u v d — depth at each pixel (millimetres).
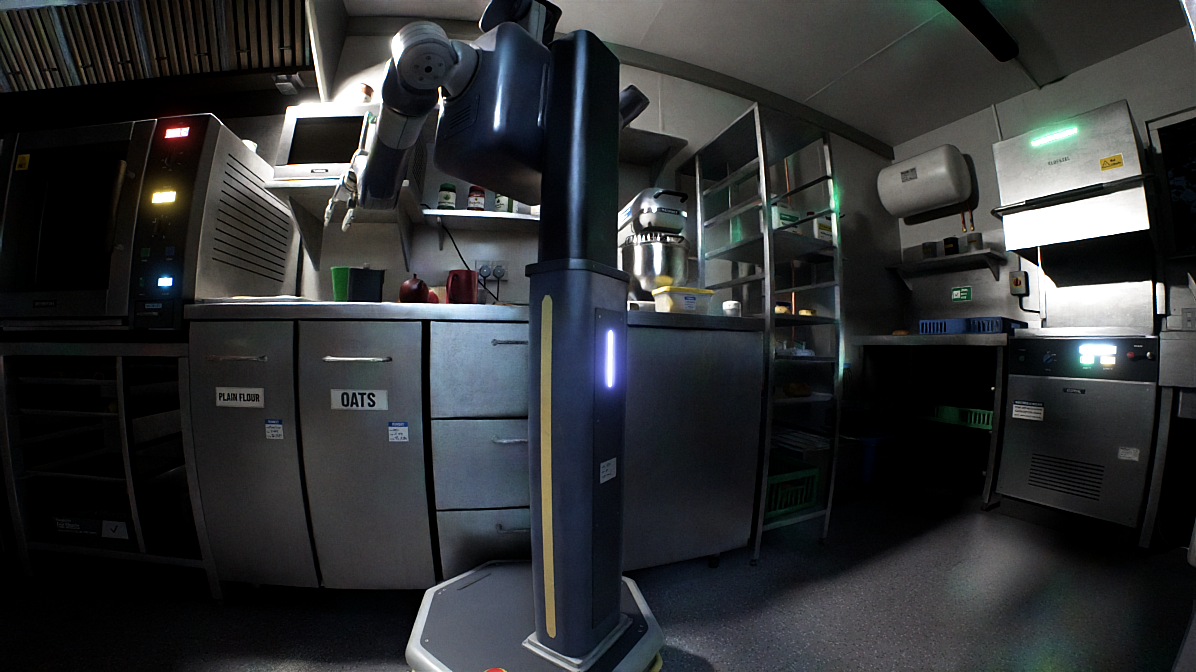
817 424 2298
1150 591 611
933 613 858
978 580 952
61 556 680
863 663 737
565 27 1672
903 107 1992
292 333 817
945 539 1275
